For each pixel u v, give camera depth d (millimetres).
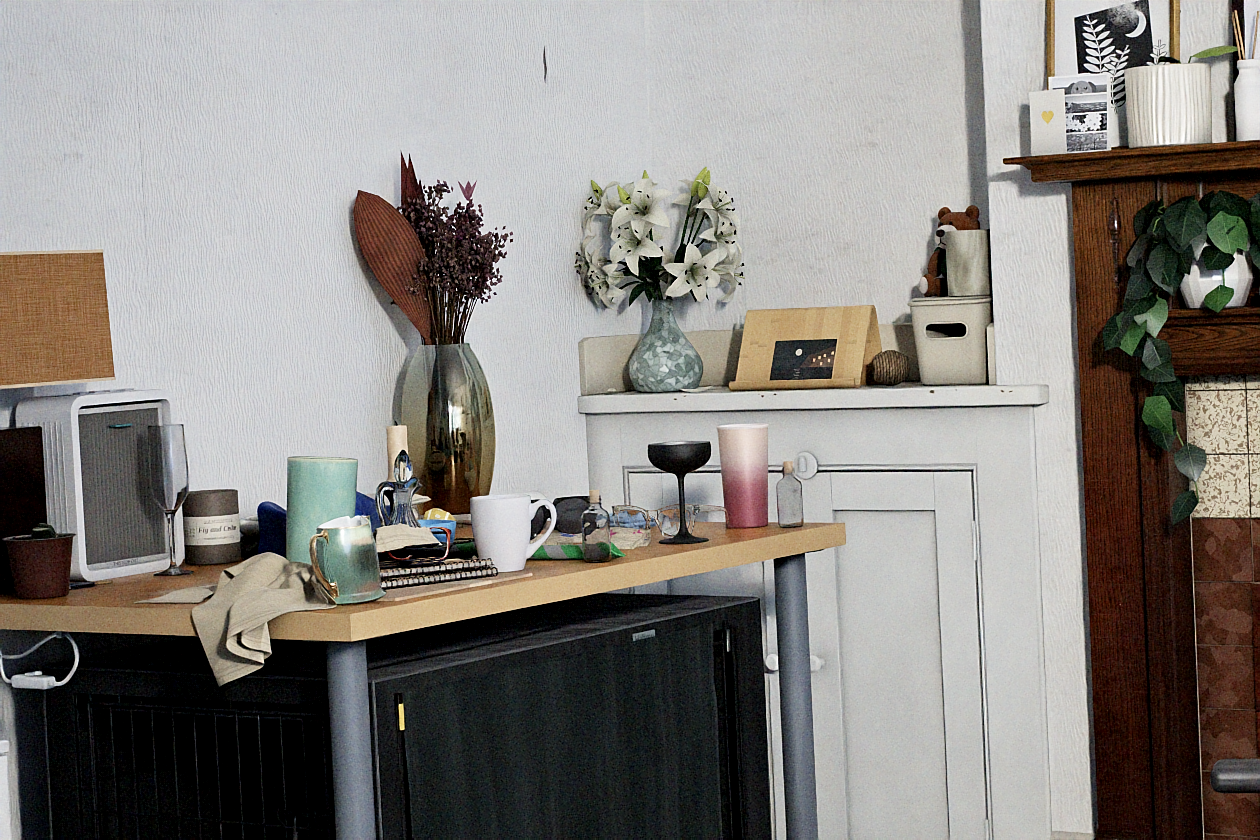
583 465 5512
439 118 5172
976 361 5100
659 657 4354
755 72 5564
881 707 5216
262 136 4793
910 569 5165
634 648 4302
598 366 5530
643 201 5383
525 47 5381
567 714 4162
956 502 5093
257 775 4519
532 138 5395
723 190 5459
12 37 4347
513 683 4061
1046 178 4806
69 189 4438
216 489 4517
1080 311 4876
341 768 3735
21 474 4175
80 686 4116
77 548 4246
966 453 5076
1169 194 4792
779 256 5560
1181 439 4836
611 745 4256
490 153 5291
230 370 4723
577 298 5503
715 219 5413
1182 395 4653
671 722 4373
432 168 5154
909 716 5185
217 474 4695
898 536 5174
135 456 4378
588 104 5541
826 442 5230
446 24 5192
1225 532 4828
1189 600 4853
